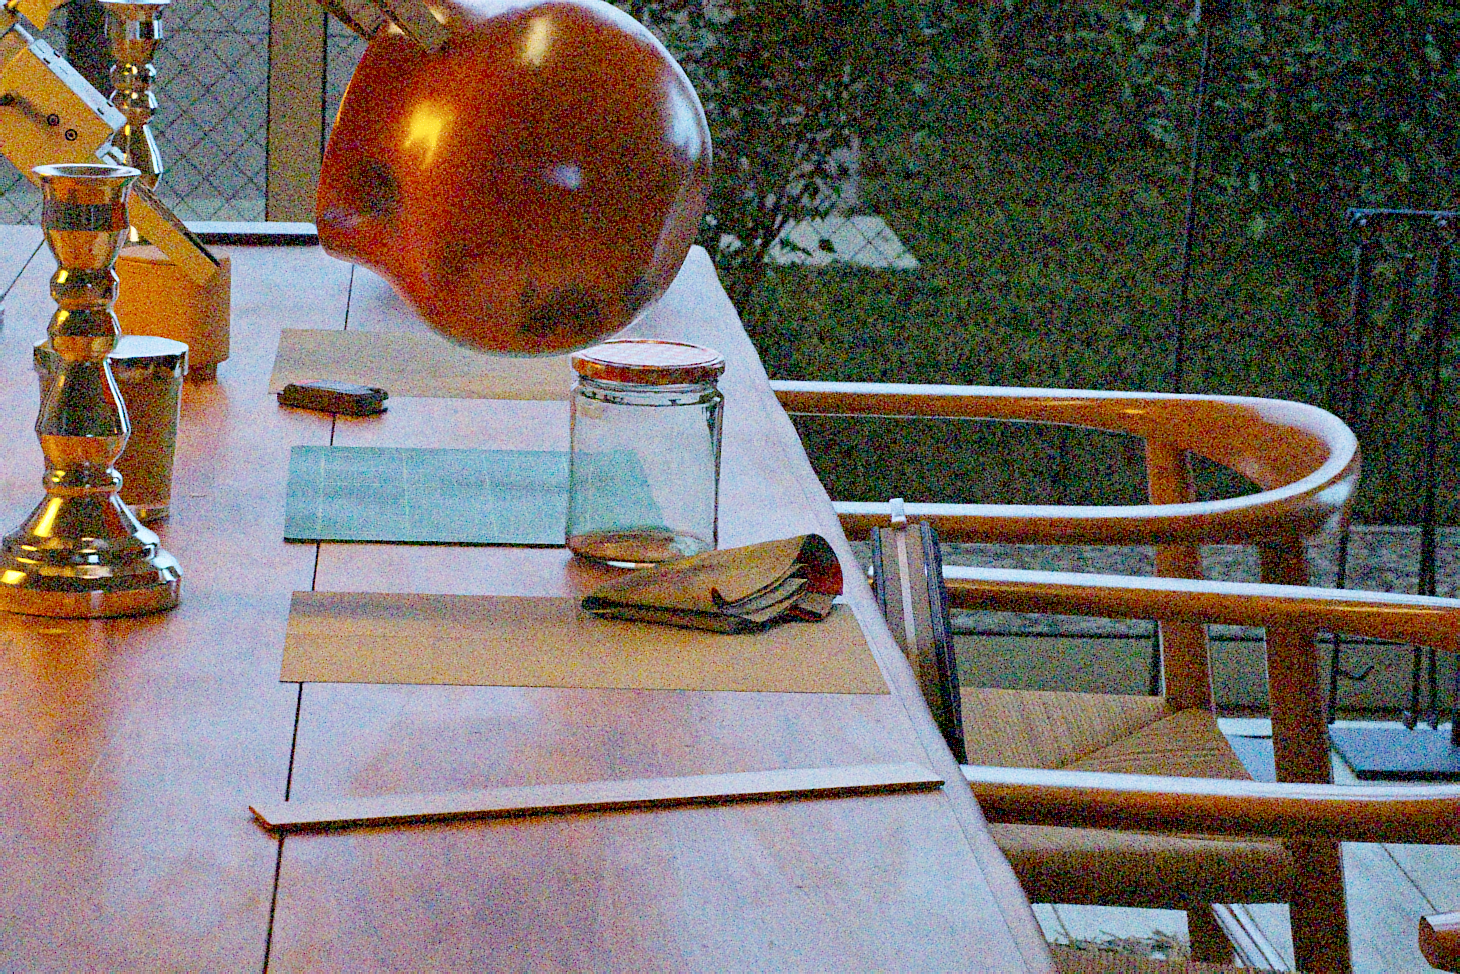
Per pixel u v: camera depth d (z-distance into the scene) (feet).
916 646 7.561
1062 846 9.788
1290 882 9.826
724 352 10.368
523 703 6.690
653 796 6.106
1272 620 8.717
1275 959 10.614
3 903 5.499
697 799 6.118
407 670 6.880
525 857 5.806
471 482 8.501
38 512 7.275
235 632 7.117
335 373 9.821
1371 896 14.976
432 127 7.136
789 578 7.424
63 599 7.166
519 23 7.192
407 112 7.178
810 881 5.742
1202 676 11.245
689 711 6.679
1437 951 6.338
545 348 7.315
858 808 6.131
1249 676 17.654
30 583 7.178
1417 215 16.601
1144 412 11.085
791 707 6.732
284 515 8.134
